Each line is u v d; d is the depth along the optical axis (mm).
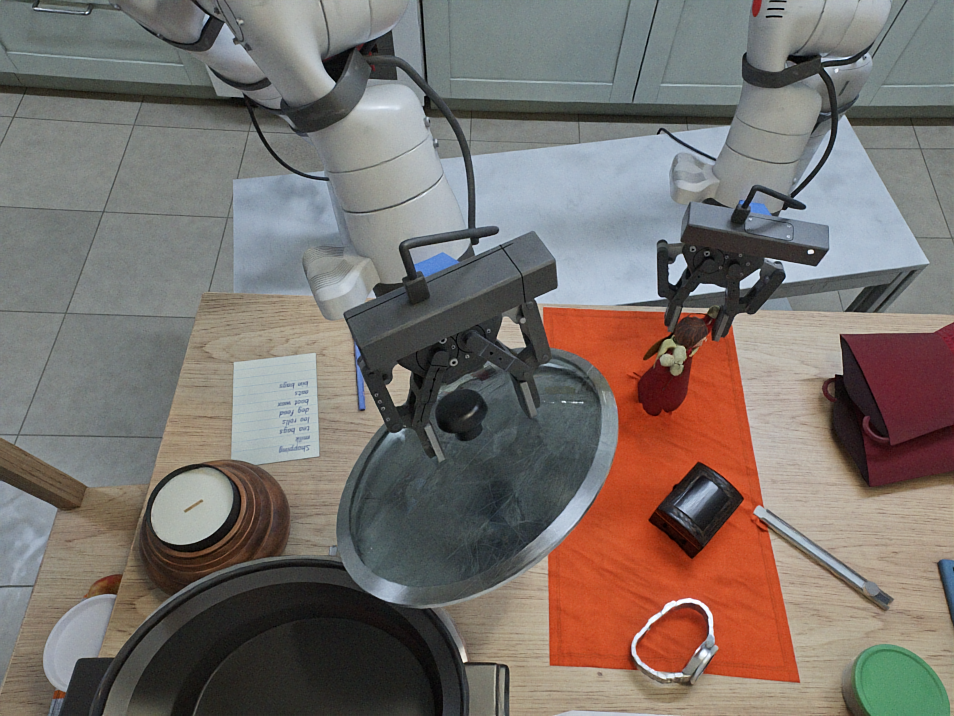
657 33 1939
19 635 1073
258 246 1289
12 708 1029
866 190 1374
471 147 2182
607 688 774
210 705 727
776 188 692
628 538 850
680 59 2014
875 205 1357
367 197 439
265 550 785
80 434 1711
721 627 805
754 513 863
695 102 2130
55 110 2214
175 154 2143
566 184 1374
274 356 962
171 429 909
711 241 668
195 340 972
